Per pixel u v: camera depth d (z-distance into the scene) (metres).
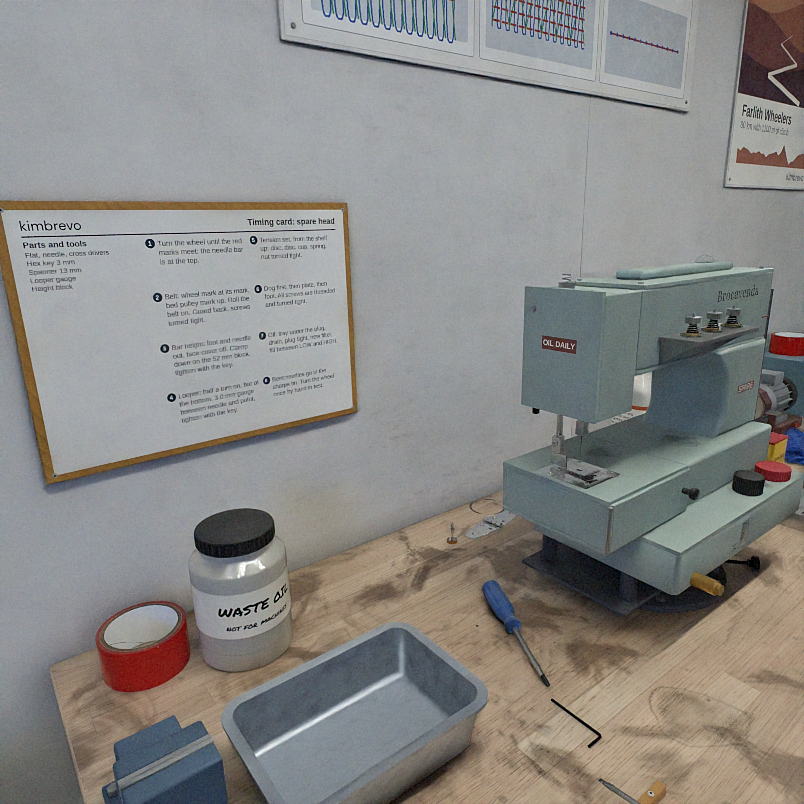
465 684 0.624
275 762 0.602
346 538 1.007
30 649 0.739
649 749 0.609
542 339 0.713
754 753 0.601
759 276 0.851
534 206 1.114
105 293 0.698
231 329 0.799
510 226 1.087
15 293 0.645
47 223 0.649
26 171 0.637
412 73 0.897
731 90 1.441
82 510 0.742
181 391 0.776
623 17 1.145
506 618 0.791
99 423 0.723
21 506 0.700
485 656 0.748
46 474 0.700
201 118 0.731
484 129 1.004
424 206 0.962
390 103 0.885
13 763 0.755
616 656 0.742
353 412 0.950
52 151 0.647
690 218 1.449
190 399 0.785
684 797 0.557
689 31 1.280
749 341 0.876
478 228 1.042
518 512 0.798
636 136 1.255
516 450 1.231
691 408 0.903
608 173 1.225
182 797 0.482
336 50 0.818
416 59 0.890
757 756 0.598
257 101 0.768
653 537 0.723
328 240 0.859
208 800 0.498
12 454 0.684
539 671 0.710
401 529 1.074
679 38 1.264
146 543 0.800
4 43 0.604
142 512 0.788
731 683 0.693
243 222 0.779
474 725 0.645
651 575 0.725
